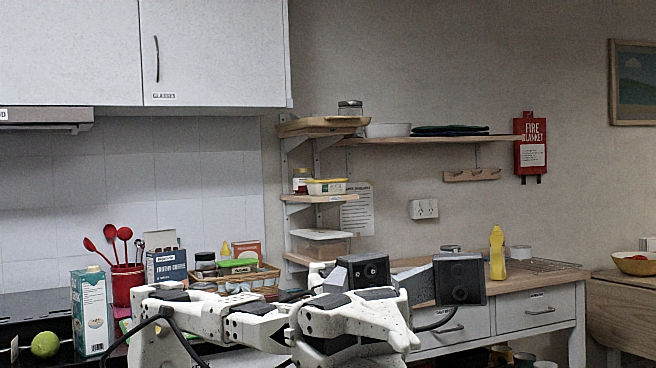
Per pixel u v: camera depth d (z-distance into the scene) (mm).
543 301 2070
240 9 1685
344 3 2186
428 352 1861
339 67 2182
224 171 1991
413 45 2322
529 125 2546
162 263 1691
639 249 2834
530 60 2590
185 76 1620
